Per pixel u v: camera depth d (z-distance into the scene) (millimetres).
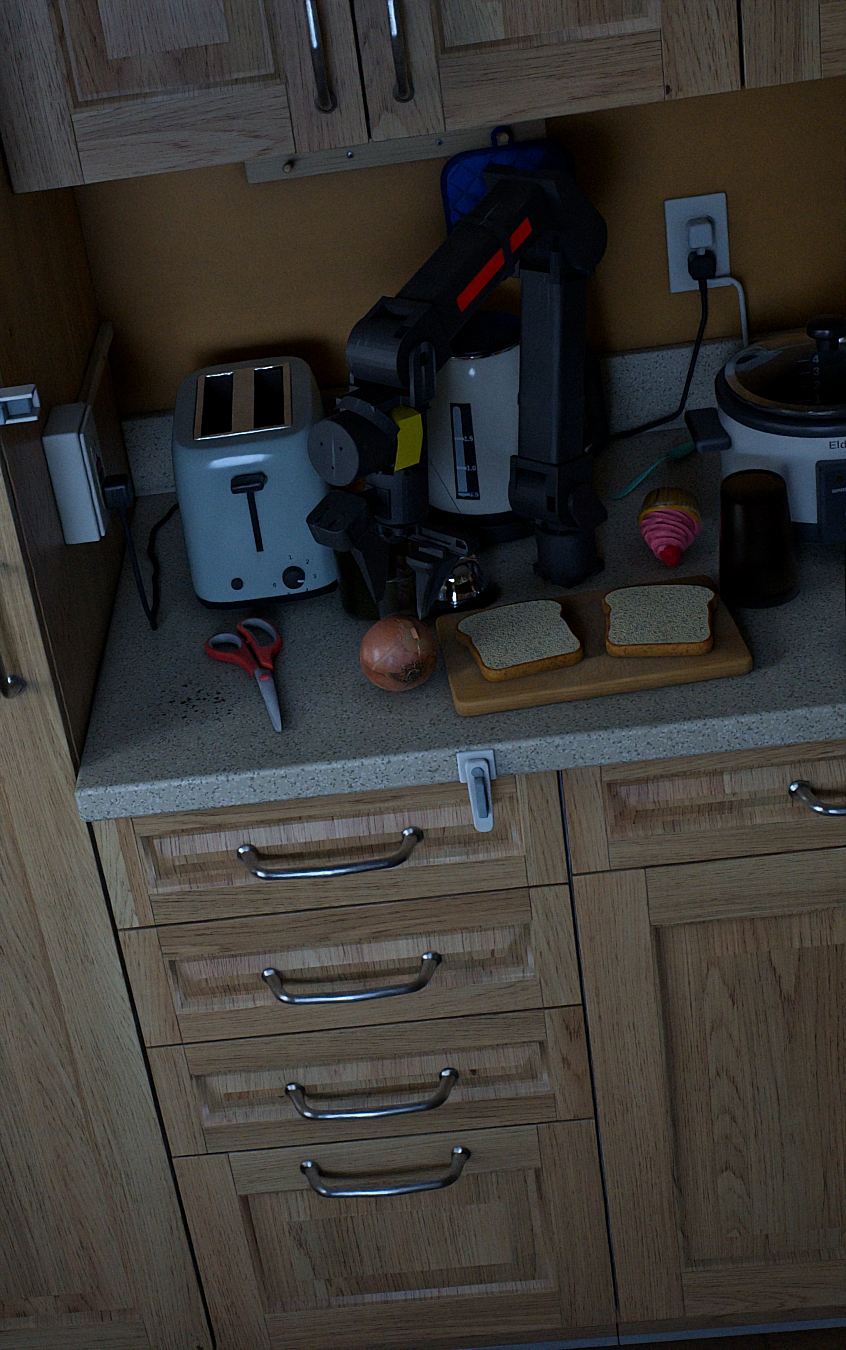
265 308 2211
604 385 2218
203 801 1742
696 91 1751
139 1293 2071
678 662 1752
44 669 1727
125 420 2259
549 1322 2071
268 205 2157
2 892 1845
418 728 1749
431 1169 1979
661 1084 1918
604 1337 2170
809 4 1713
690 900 1818
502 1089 1934
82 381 2059
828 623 1802
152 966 1873
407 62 1747
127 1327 2095
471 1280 2057
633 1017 1882
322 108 1740
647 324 2205
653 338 2213
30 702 1743
